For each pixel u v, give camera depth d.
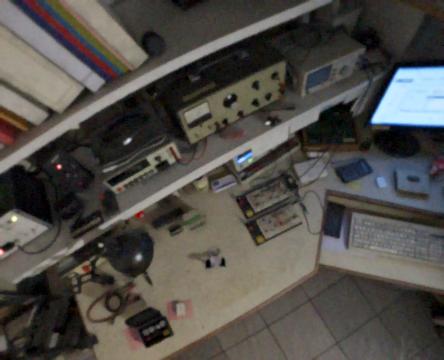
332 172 1.049
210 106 0.603
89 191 0.700
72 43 0.328
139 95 0.750
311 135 1.079
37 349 1.017
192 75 0.590
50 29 0.300
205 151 0.686
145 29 0.458
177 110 0.561
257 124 0.695
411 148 1.015
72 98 0.384
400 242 0.949
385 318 1.429
